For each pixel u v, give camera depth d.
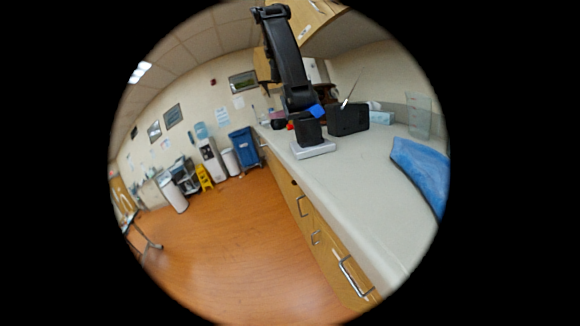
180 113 1.674
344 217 0.089
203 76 1.541
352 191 0.113
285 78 0.180
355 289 0.064
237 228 1.094
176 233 1.013
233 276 0.565
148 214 1.498
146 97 0.855
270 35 0.118
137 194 1.286
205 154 1.997
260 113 2.276
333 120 0.267
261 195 1.554
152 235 0.833
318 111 0.200
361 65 0.337
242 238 0.962
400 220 0.051
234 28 0.716
